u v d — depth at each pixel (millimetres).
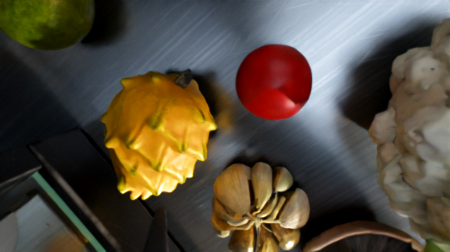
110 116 223
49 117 313
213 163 293
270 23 257
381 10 241
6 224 108
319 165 276
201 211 307
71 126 311
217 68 272
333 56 254
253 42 262
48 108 311
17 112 318
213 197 301
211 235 311
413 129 150
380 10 241
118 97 226
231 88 274
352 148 267
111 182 284
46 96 308
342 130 266
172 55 277
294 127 272
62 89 303
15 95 314
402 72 184
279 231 262
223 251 312
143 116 207
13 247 112
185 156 226
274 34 258
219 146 288
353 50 250
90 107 302
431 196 156
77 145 278
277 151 280
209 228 309
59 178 242
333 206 282
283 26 255
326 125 267
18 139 324
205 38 268
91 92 299
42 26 225
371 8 242
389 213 274
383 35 244
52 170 241
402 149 171
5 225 107
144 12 273
